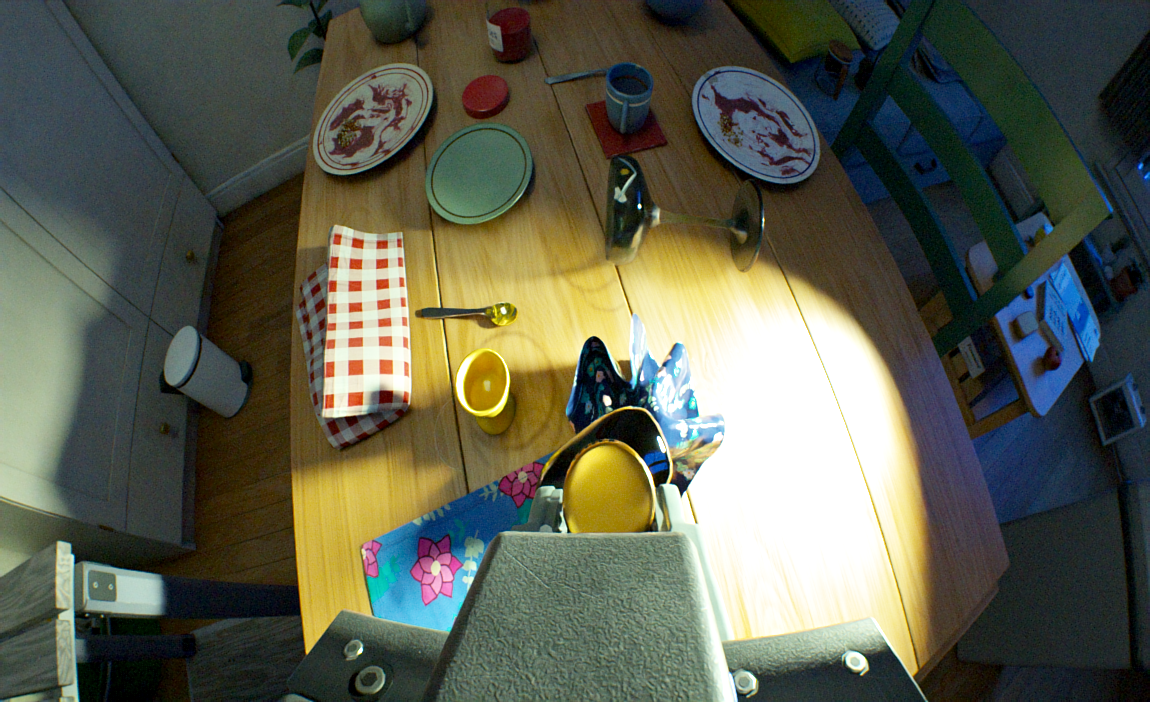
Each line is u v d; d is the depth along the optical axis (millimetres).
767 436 362
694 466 332
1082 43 818
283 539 1034
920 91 473
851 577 311
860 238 441
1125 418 849
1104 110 804
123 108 851
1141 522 334
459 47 583
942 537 312
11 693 164
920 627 285
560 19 602
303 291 420
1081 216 266
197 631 785
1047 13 946
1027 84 305
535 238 444
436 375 392
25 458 457
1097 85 806
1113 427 945
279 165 1472
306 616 312
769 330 399
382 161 471
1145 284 753
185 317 1148
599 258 433
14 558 547
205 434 1147
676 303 412
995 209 398
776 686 50
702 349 394
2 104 391
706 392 379
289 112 1336
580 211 455
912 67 1113
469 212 441
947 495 327
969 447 342
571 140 499
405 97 531
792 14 969
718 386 380
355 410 339
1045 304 769
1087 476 942
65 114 610
